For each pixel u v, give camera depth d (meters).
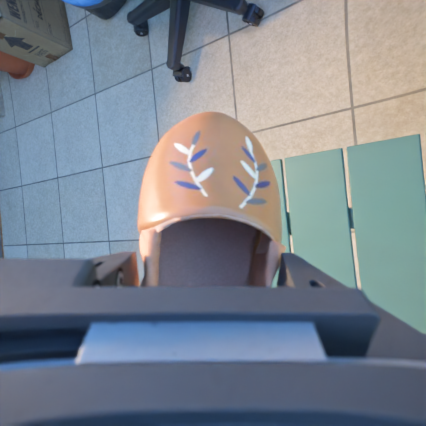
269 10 1.163
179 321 0.061
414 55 0.936
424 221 0.315
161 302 0.062
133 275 0.114
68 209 1.879
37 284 0.065
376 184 0.336
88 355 0.054
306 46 1.095
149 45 1.484
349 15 1.023
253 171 0.135
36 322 0.060
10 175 2.225
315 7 1.077
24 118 2.096
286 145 1.144
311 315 0.061
